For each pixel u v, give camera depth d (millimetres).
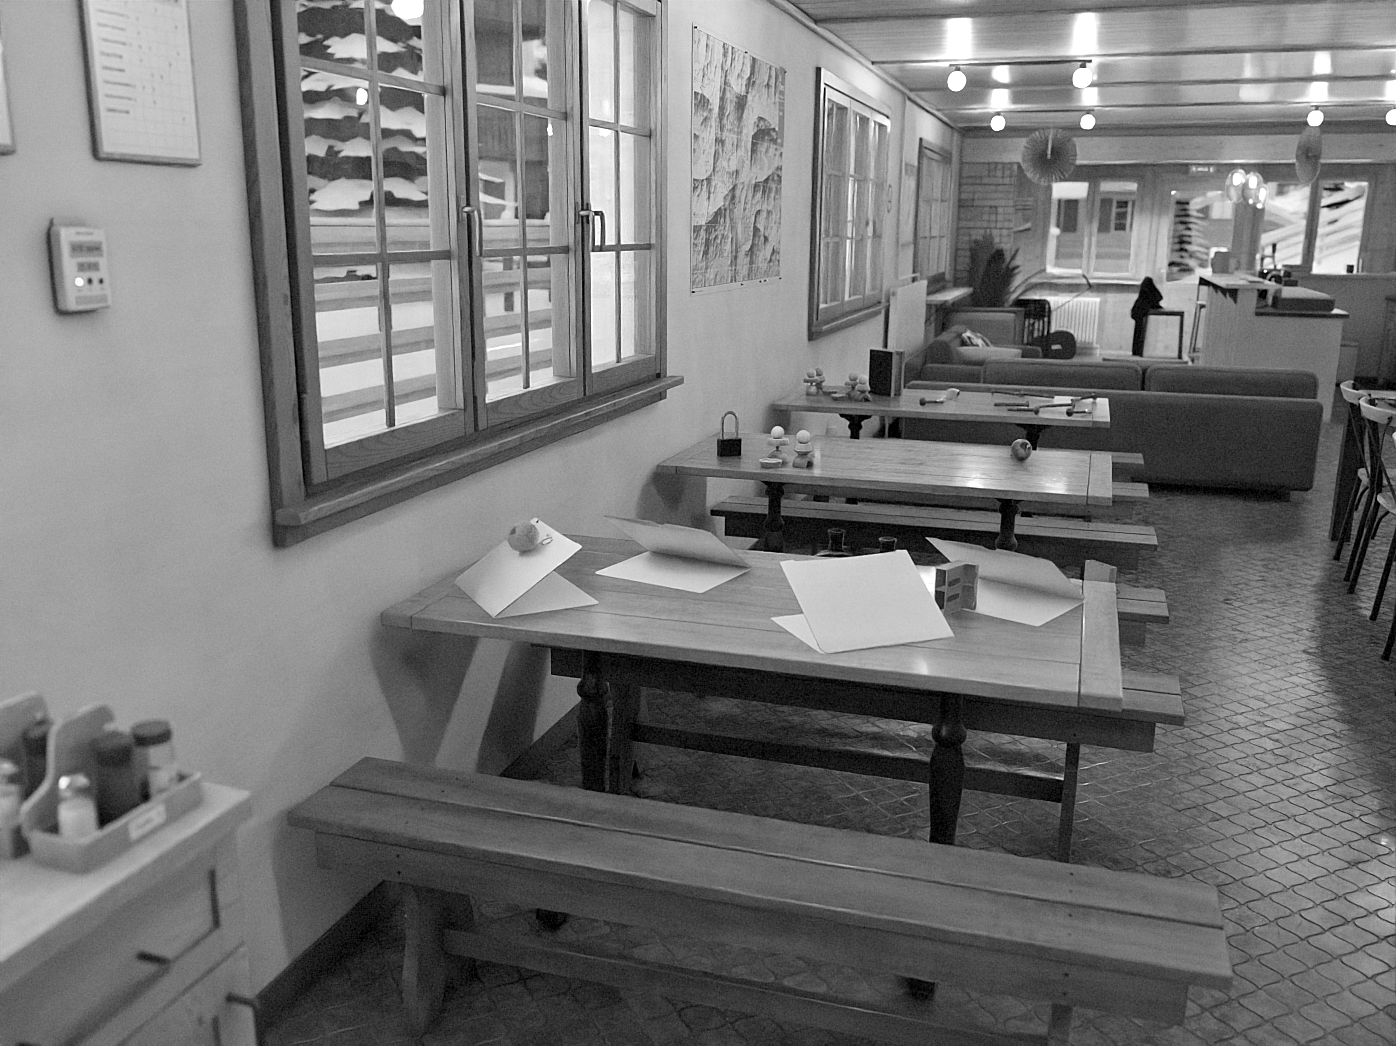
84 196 1833
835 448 4584
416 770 2543
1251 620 5025
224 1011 1471
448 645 3030
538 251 3297
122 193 1903
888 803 3404
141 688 2031
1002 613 2642
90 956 1256
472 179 2879
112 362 1912
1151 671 4436
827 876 2143
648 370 4137
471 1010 2494
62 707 1873
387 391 2648
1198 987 2590
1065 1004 1963
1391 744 3824
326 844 2344
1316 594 5392
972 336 9414
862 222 7724
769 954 2694
